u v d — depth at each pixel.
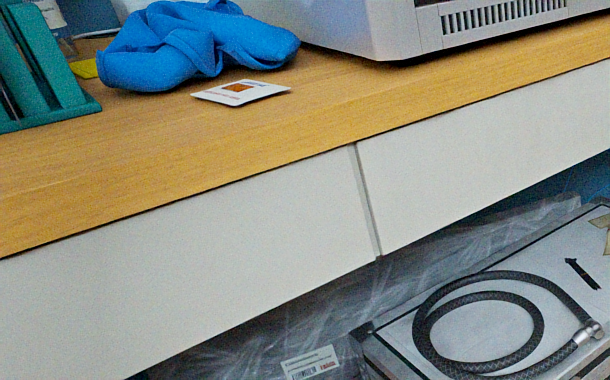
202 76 0.484
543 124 0.585
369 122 0.436
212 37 0.467
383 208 0.482
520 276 0.975
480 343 0.852
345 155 0.439
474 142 0.528
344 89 0.443
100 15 0.787
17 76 0.395
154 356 0.392
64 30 0.598
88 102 0.427
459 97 0.488
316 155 0.422
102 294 0.356
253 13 0.622
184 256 0.382
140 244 0.360
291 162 0.412
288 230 0.428
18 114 0.410
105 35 0.781
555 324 0.879
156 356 0.393
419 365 0.819
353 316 1.096
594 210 1.192
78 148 0.361
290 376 1.087
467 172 0.535
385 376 0.849
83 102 0.422
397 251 1.081
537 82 0.557
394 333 0.885
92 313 0.356
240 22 0.477
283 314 1.021
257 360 1.039
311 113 0.401
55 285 0.336
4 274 0.317
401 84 0.445
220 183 0.375
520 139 0.569
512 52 0.517
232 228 0.398
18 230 0.309
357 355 0.906
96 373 0.370
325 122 0.411
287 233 0.429
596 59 0.596
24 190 0.306
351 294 1.071
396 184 0.483
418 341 0.839
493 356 0.826
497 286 0.977
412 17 0.454
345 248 0.470
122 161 0.335
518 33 0.591
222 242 0.397
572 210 1.244
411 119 0.461
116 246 0.351
